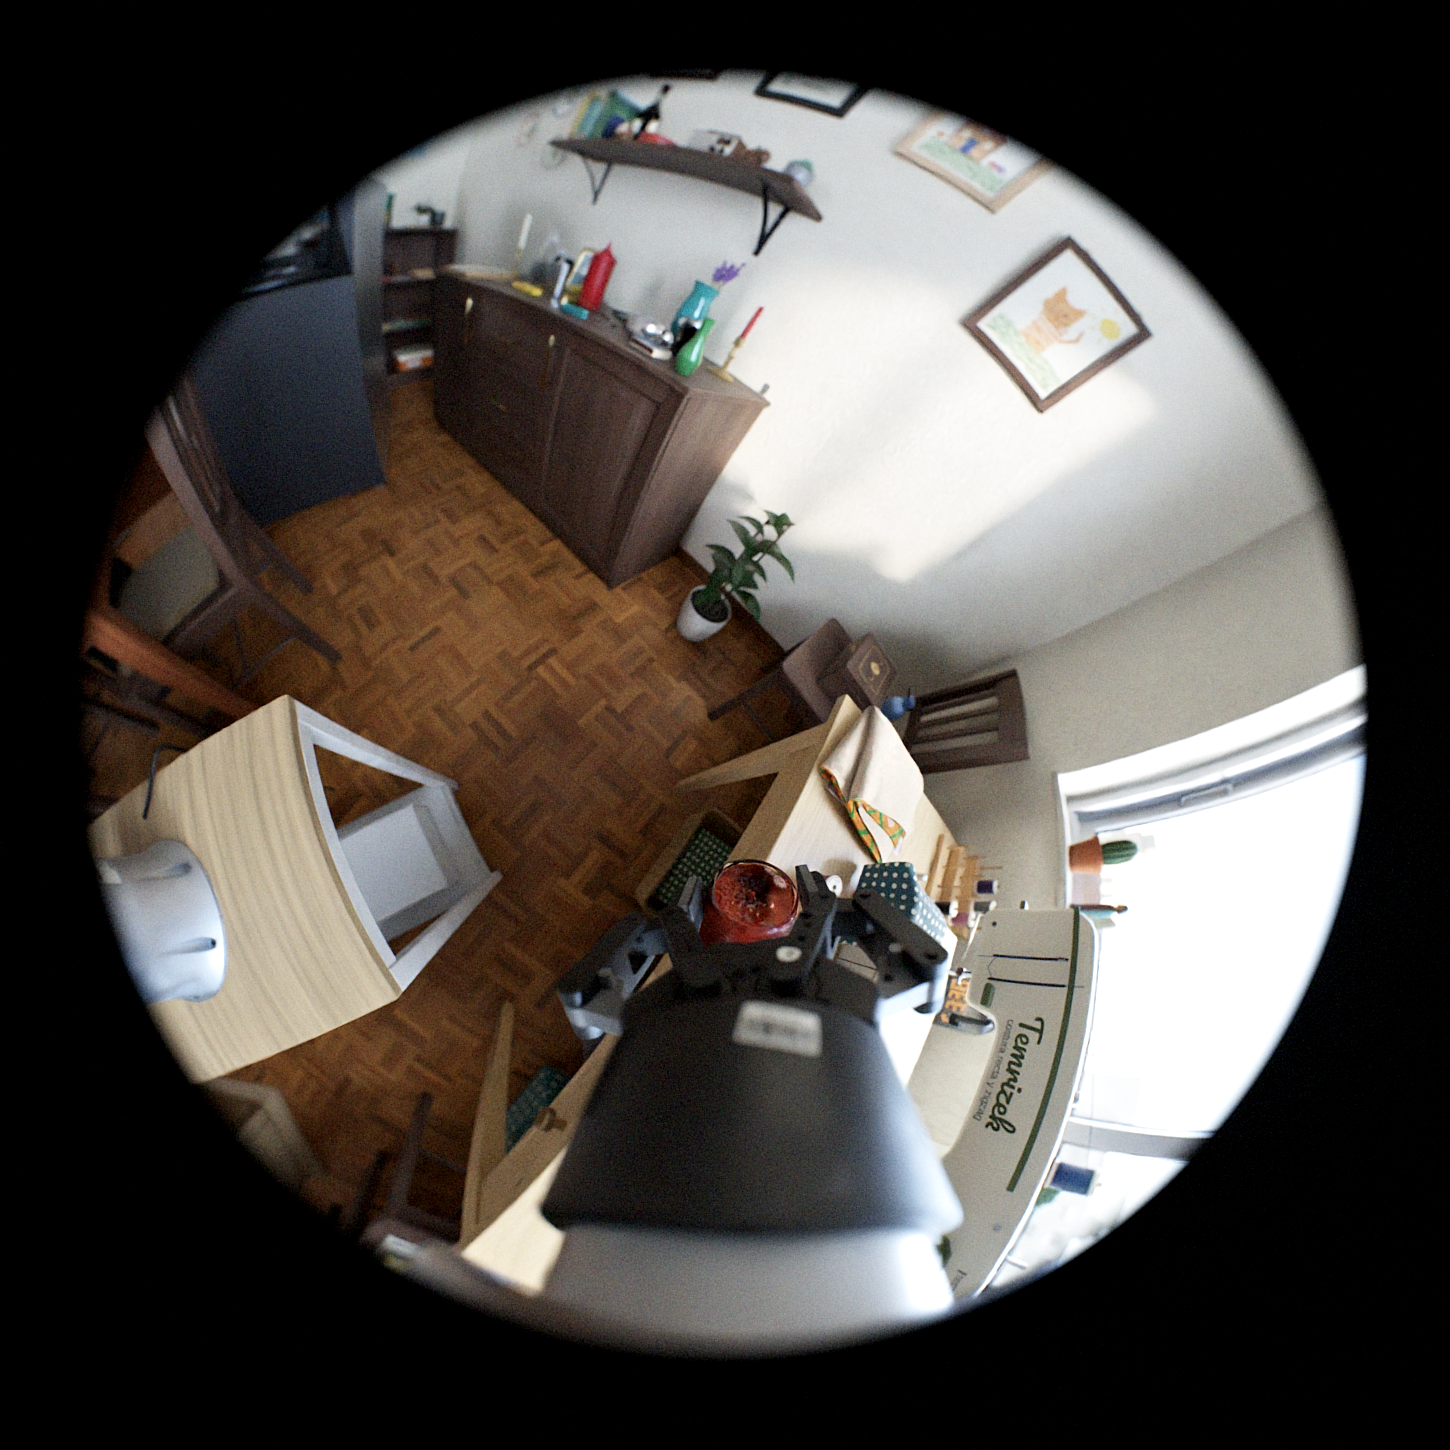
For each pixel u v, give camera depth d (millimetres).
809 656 923
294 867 112
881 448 696
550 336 433
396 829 443
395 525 756
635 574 1237
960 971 235
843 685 843
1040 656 744
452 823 582
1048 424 376
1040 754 571
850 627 1199
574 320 415
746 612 1425
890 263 273
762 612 1391
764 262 383
